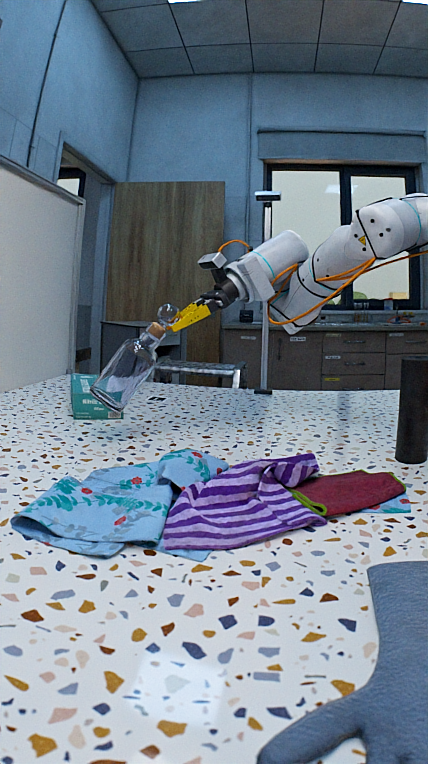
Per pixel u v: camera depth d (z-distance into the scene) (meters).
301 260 0.920
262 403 1.109
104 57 3.035
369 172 3.572
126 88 3.576
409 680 0.157
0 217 0.998
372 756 0.101
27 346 1.116
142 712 0.148
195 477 0.539
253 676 0.191
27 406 0.884
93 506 0.447
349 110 3.589
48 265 1.254
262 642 0.231
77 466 0.584
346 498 0.490
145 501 0.452
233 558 0.364
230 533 0.414
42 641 0.200
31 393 1.012
